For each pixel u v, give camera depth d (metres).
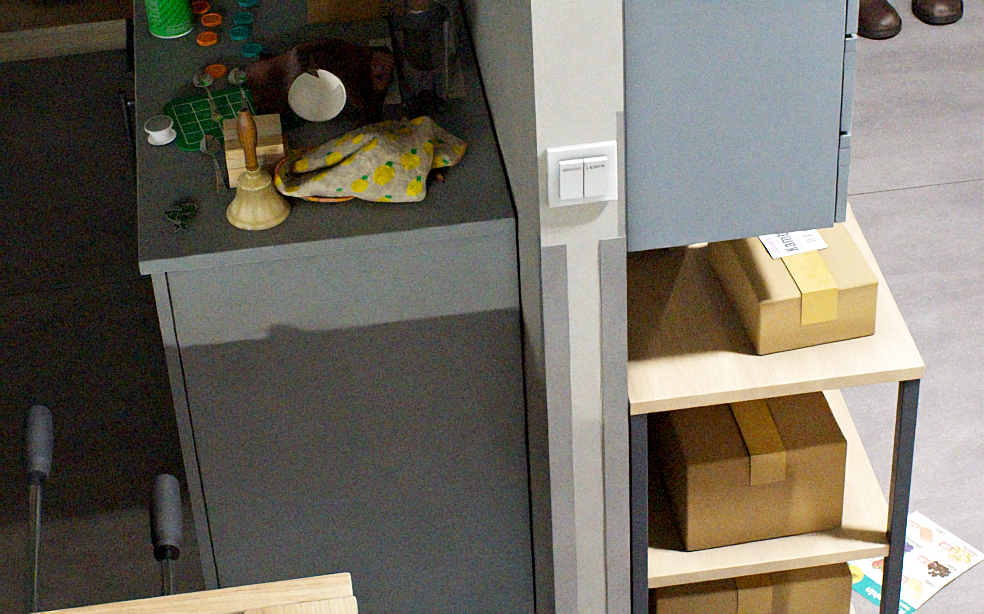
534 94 2.497
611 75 2.491
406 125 2.943
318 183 2.847
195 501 3.062
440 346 2.958
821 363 2.825
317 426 3.011
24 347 4.111
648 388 2.801
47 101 4.800
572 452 2.818
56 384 4.020
